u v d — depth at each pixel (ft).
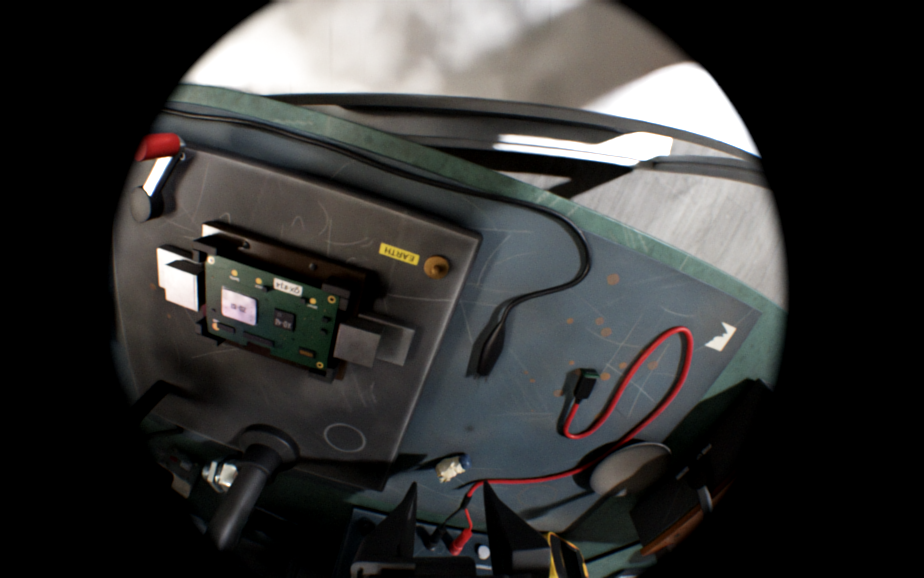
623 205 2.907
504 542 0.476
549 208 0.546
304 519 1.051
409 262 0.549
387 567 0.414
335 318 0.543
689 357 0.670
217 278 0.516
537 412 0.763
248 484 0.634
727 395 0.748
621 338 0.666
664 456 0.800
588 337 0.667
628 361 0.692
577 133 2.232
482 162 2.794
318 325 0.550
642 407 0.753
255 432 0.720
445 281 0.564
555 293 0.625
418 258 0.546
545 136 2.253
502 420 0.778
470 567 0.412
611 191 2.857
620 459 0.824
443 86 0.579
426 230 0.525
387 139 0.519
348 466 0.799
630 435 0.784
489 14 0.519
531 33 0.531
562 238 0.577
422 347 0.627
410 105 0.726
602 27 0.515
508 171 2.820
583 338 0.668
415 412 0.774
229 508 0.566
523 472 0.868
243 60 0.552
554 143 2.271
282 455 0.738
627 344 0.672
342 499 0.972
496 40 0.539
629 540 1.091
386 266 0.555
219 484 0.808
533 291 0.624
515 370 0.709
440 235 0.528
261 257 0.526
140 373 0.700
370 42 0.545
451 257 0.544
